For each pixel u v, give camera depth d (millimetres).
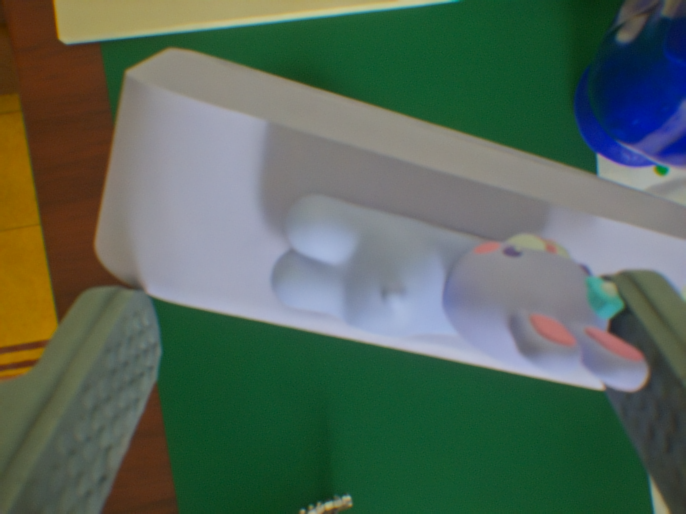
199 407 280
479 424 280
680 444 80
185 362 280
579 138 278
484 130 278
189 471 281
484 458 280
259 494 281
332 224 97
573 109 278
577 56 278
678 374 81
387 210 112
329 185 108
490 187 113
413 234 96
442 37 278
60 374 85
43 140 280
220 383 280
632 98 204
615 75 209
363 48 278
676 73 175
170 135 103
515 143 278
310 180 107
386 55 278
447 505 280
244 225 108
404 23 278
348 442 280
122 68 279
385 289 93
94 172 280
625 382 81
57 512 77
